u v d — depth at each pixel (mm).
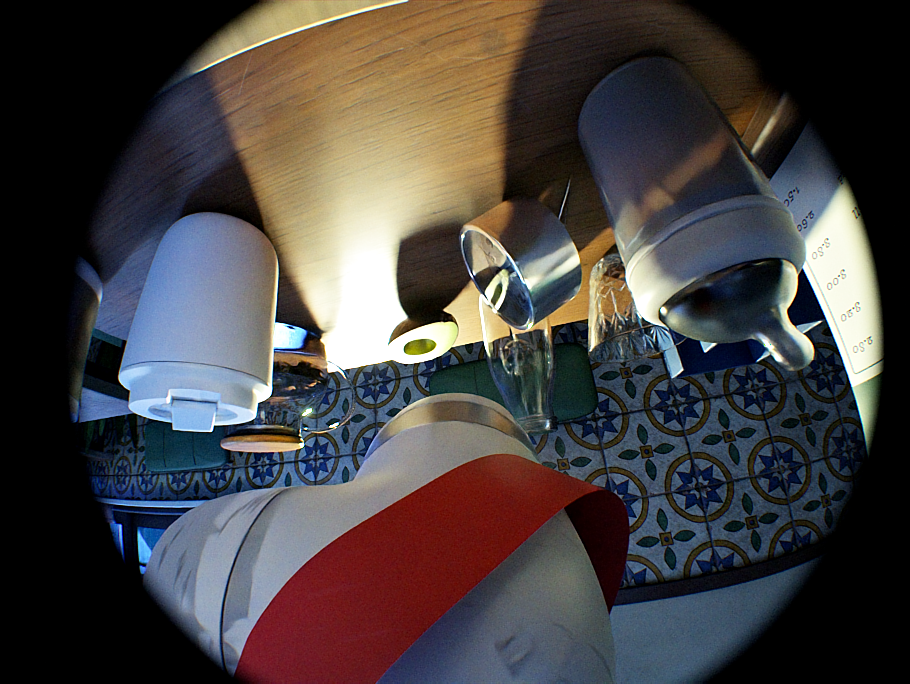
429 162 206
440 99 170
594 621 60
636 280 146
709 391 832
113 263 235
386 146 192
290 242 253
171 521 1266
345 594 56
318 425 1057
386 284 321
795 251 112
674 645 668
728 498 745
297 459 1036
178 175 182
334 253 272
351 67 148
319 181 207
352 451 1003
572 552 71
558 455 870
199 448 933
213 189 198
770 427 769
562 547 70
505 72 160
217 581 63
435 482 84
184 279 180
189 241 190
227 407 186
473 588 58
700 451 794
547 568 63
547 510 72
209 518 78
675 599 703
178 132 158
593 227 279
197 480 1100
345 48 140
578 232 283
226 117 158
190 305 176
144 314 170
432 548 64
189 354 167
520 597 57
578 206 255
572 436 877
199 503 1028
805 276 248
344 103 164
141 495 1143
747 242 110
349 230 251
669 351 342
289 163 192
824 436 726
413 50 145
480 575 57
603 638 59
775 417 773
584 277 349
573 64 158
